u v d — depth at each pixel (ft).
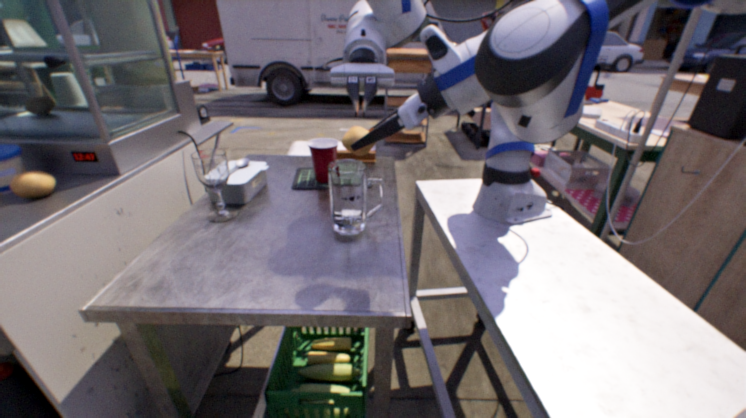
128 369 2.379
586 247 2.644
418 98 1.569
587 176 6.907
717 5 1.102
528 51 1.000
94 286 2.077
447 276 5.919
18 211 1.837
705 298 3.946
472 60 1.385
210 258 2.195
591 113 6.190
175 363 2.940
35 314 1.720
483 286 2.209
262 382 4.067
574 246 2.653
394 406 3.836
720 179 3.800
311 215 2.736
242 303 1.839
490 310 2.018
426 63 11.298
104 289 1.919
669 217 4.453
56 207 1.885
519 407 3.853
